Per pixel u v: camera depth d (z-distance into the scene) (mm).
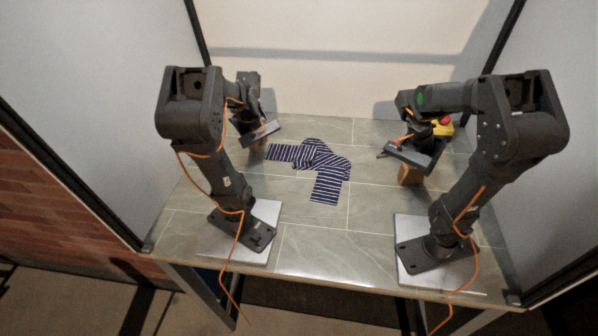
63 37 494
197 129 427
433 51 839
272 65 957
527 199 630
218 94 456
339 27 832
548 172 573
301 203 806
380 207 786
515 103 417
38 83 461
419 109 631
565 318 1302
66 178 501
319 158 918
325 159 914
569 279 480
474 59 838
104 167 603
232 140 1003
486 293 607
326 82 972
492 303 608
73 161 533
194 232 757
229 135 1022
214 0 832
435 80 904
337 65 920
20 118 422
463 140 954
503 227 711
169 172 832
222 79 471
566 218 518
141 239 738
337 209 787
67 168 501
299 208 795
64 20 493
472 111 456
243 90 630
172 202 828
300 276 665
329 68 932
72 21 508
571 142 522
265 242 699
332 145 964
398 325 1370
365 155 925
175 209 810
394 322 1380
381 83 942
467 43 808
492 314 674
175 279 872
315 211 786
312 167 895
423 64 873
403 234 709
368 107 1019
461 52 829
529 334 1323
